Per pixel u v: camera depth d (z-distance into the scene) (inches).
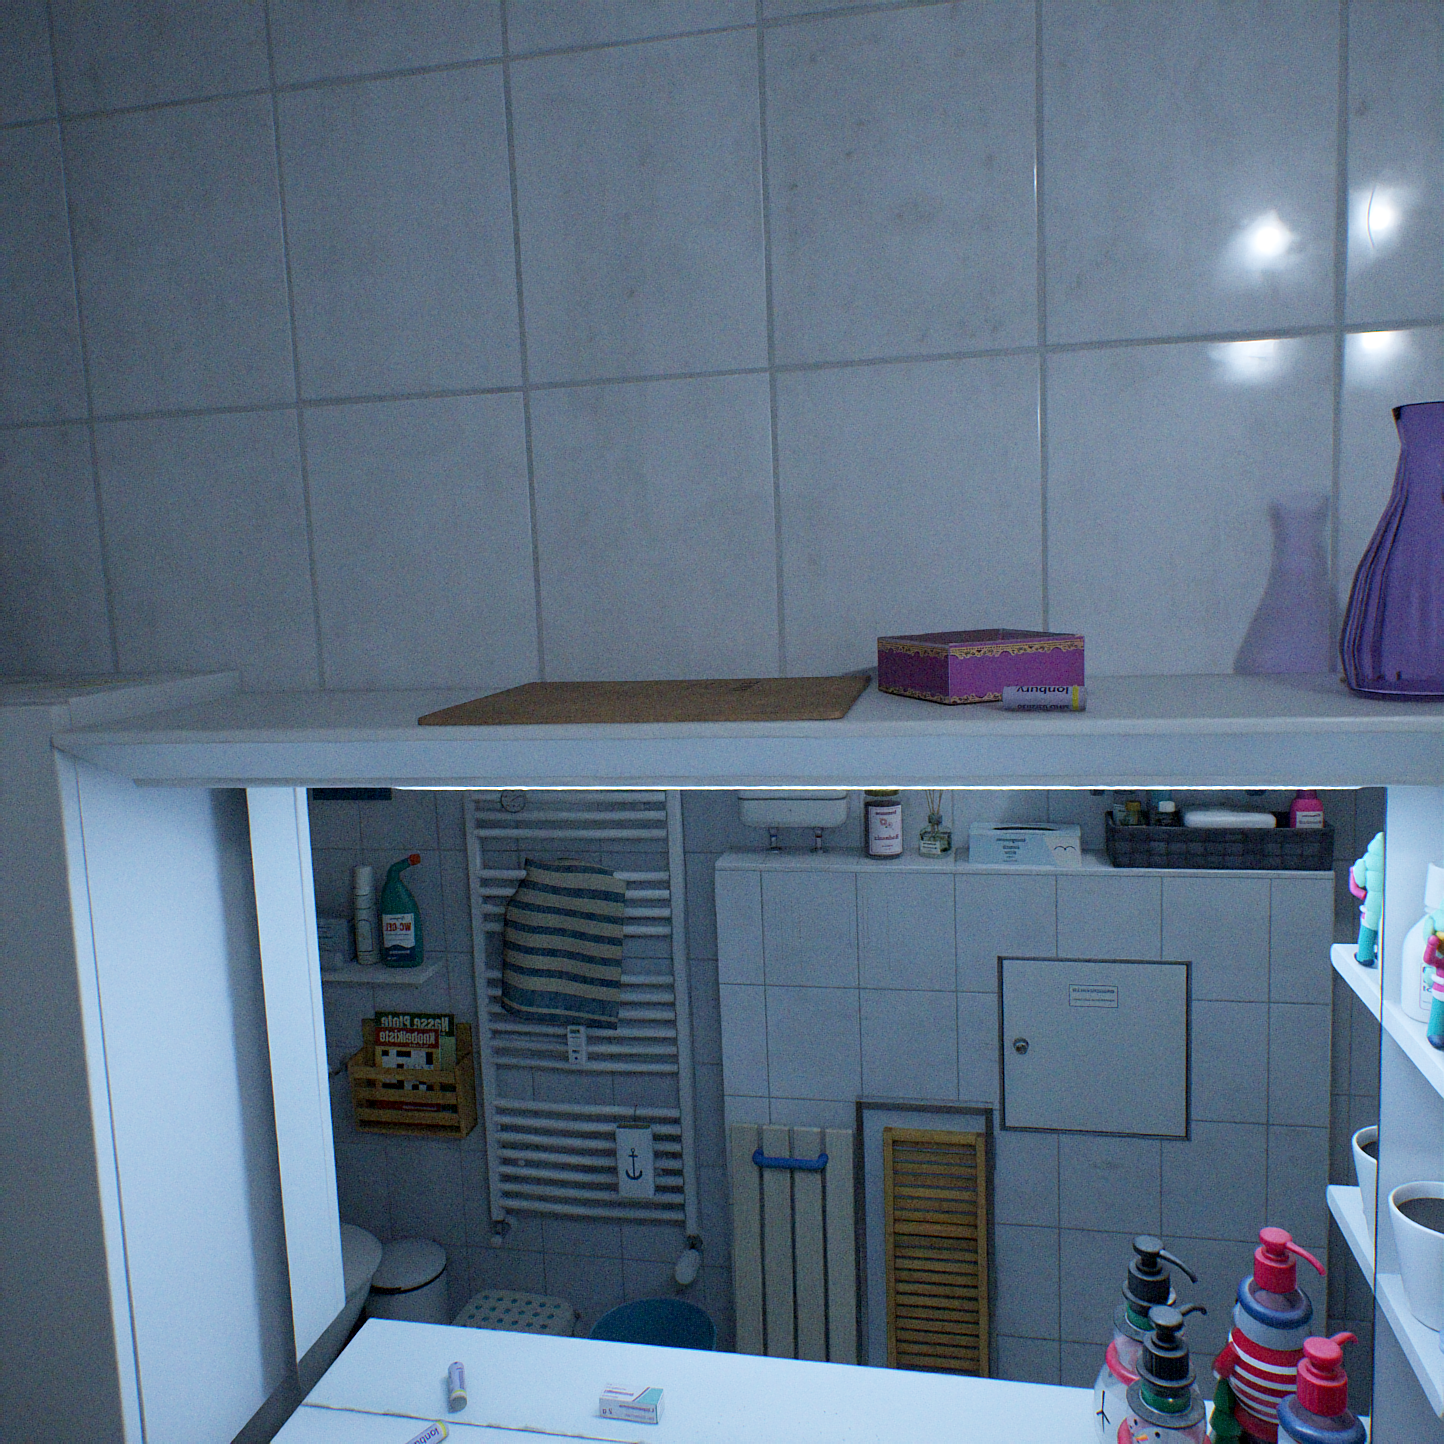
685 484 38.18
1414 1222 31.31
